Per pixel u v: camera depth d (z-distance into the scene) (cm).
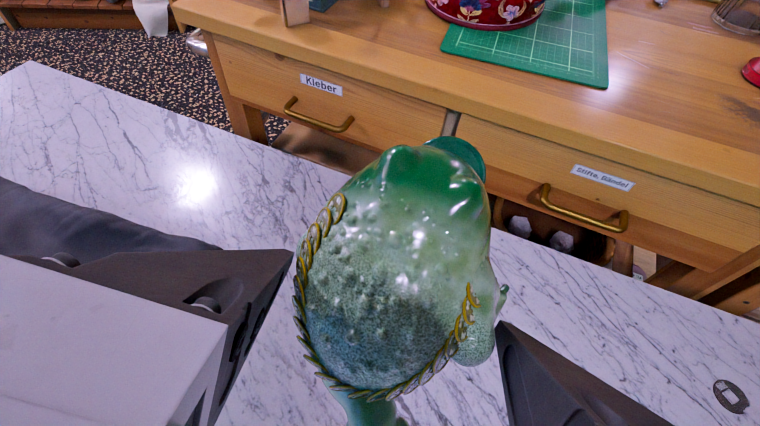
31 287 6.0
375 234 10.7
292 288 34.8
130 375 5.3
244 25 53.2
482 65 50.2
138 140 45.1
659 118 45.3
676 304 35.8
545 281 36.5
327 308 11.0
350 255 10.9
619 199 48.5
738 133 44.3
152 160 43.3
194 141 45.4
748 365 32.7
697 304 35.9
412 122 53.6
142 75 173.9
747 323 35.0
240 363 9.4
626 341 33.4
